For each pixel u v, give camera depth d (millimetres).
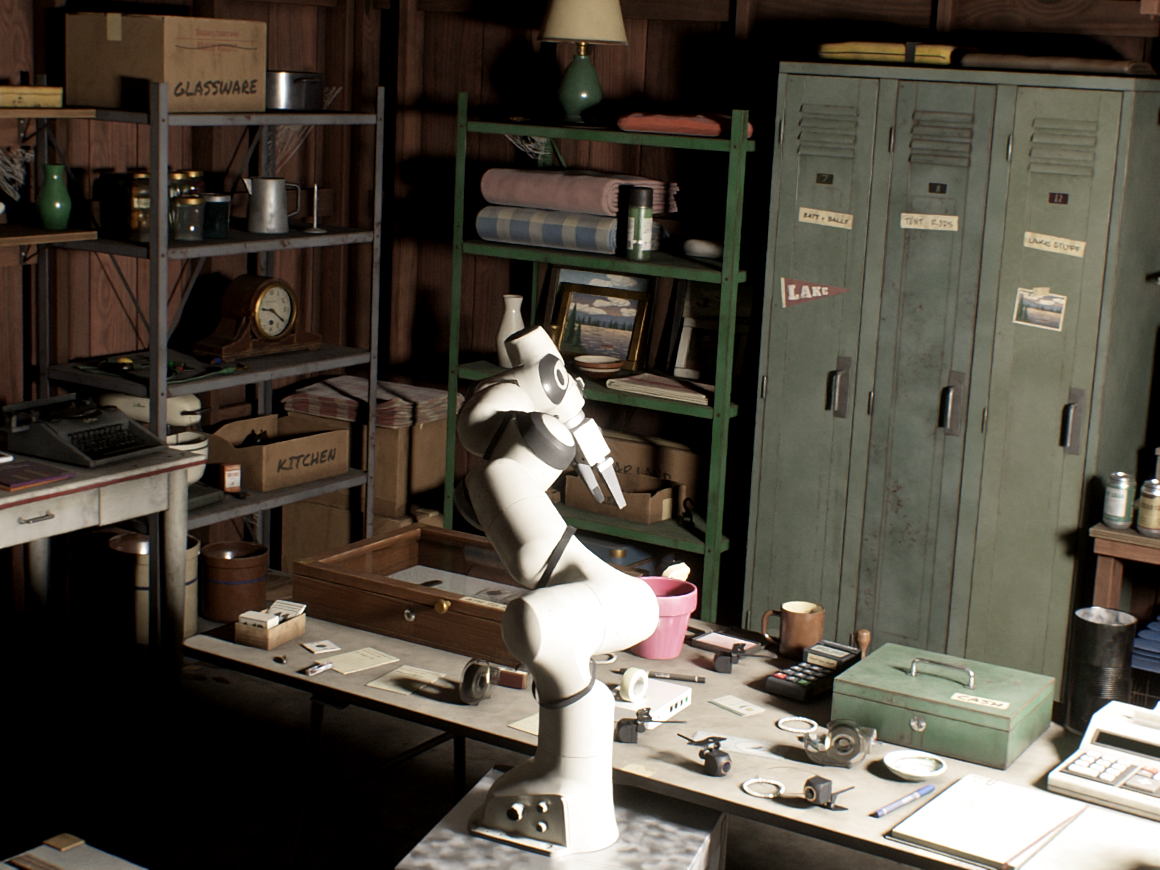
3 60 4968
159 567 4795
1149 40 4761
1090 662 3061
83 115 4788
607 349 5542
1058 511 4491
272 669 3221
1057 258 4405
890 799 2780
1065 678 4541
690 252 5246
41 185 4854
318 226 5599
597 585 2674
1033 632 4568
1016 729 2931
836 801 2762
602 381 5300
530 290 5907
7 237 4643
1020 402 4504
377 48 6081
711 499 5015
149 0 5379
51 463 4580
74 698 4740
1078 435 4435
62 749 4741
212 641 3354
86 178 5276
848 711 3036
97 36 4873
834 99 4657
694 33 5465
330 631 3444
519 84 5823
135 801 4443
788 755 2937
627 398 5118
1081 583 4486
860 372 4724
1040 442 4491
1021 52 4945
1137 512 4444
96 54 4884
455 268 5372
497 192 5322
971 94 4464
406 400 5786
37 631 5001
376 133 5481
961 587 4656
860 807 2744
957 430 4600
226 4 5647
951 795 2768
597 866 2641
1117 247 4327
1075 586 4495
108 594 5208
